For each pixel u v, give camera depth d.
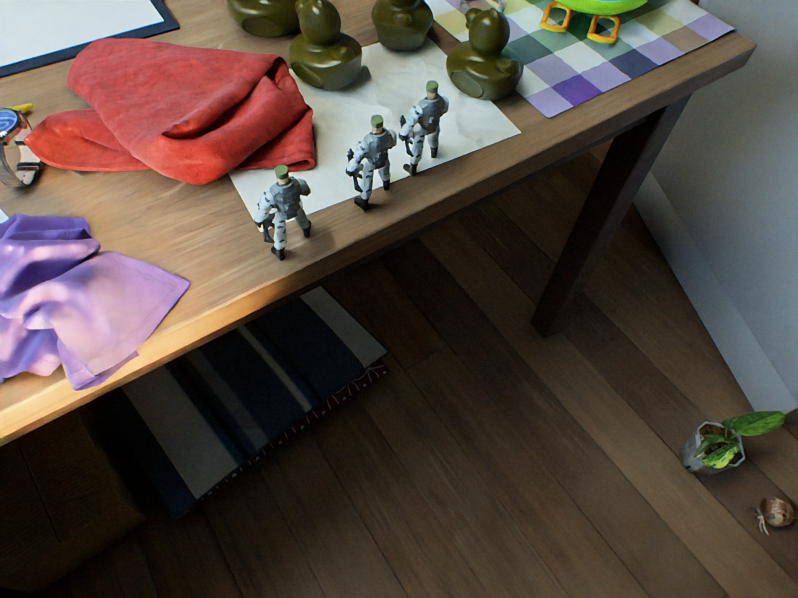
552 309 1.216
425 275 1.388
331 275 0.624
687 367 1.274
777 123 1.055
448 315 1.327
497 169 0.579
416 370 1.246
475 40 0.592
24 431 0.522
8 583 0.901
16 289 0.446
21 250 0.453
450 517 1.080
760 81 1.078
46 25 0.678
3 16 0.684
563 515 1.090
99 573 1.009
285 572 1.020
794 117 1.019
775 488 1.133
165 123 0.544
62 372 0.441
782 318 1.111
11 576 0.892
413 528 1.067
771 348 1.149
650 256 1.445
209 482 0.999
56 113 0.580
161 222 0.526
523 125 0.618
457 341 1.290
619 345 1.299
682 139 1.313
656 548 1.064
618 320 1.336
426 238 1.452
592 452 1.160
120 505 0.954
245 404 1.058
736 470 1.150
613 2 0.670
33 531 0.919
